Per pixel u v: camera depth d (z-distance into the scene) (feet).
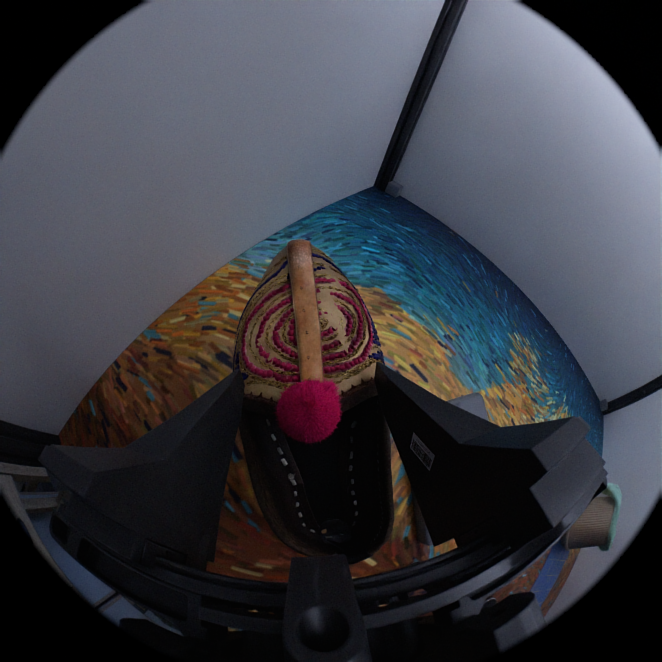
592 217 0.713
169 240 0.650
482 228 1.583
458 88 0.805
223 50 0.224
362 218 1.498
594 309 1.059
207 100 0.358
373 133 1.188
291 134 0.745
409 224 1.618
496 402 0.964
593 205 0.650
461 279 1.412
